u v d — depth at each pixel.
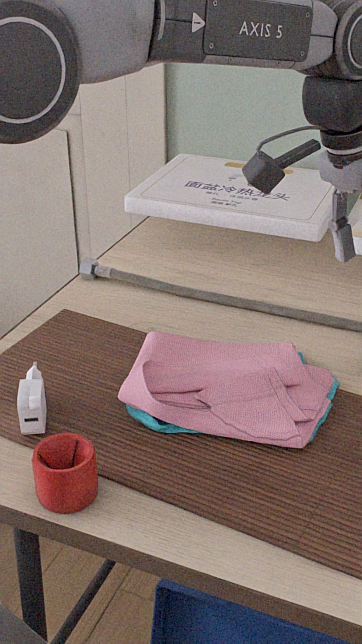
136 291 0.915
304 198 0.972
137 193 0.989
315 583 0.532
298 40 0.513
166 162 1.202
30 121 0.405
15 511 0.594
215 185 1.014
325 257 0.998
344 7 0.534
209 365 0.731
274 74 1.070
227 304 0.880
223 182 1.025
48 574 1.447
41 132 0.412
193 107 1.144
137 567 0.564
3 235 1.534
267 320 0.854
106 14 0.417
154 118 1.167
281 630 1.004
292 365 0.735
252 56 0.493
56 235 1.479
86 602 0.958
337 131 0.598
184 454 0.649
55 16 0.388
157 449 0.655
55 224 1.466
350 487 0.614
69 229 1.458
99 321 0.848
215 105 1.129
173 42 0.452
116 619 1.359
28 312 1.615
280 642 1.010
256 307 0.866
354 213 0.979
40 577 0.783
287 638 1.004
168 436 0.671
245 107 1.112
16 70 0.384
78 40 0.414
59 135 1.361
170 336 0.765
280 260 0.990
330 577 0.537
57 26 0.391
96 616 1.364
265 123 1.111
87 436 0.671
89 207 1.411
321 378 0.731
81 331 0.829
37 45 0.386
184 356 0.750
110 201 1.385
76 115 1.332
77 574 1.447
